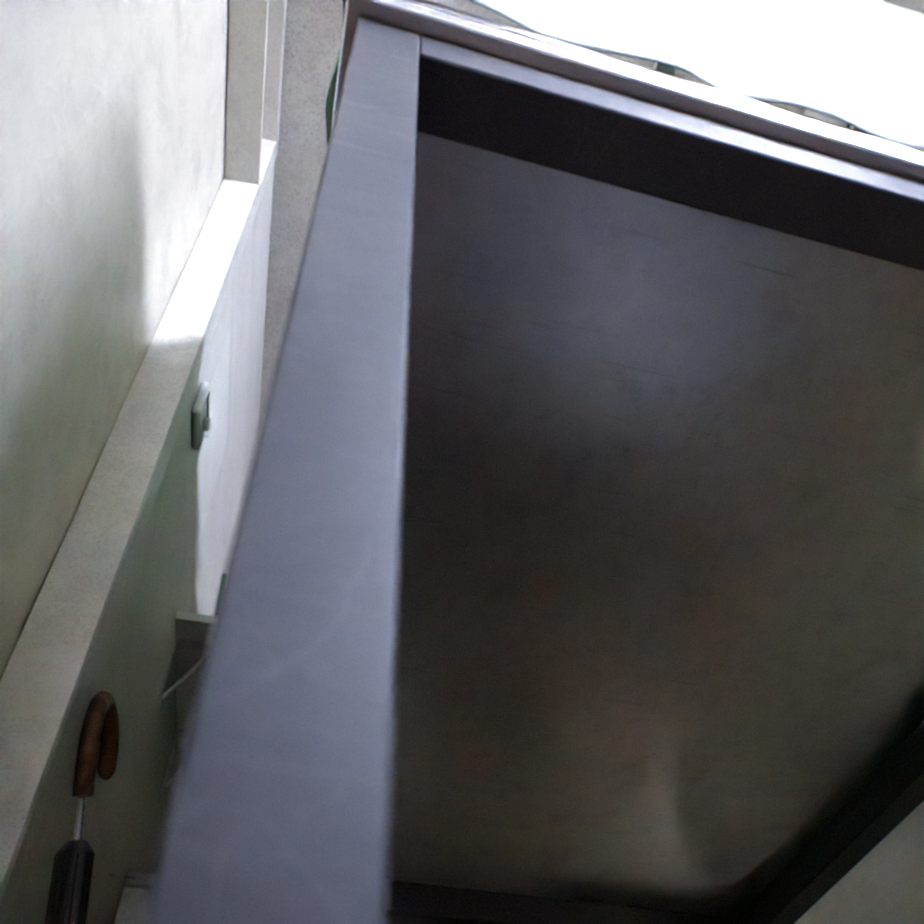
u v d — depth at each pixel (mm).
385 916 141
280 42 2027
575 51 555
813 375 693
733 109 560
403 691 951
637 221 608
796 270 634
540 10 608
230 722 157
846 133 591
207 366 1598
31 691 924
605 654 916
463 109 515
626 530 800
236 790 148
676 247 621
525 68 532
